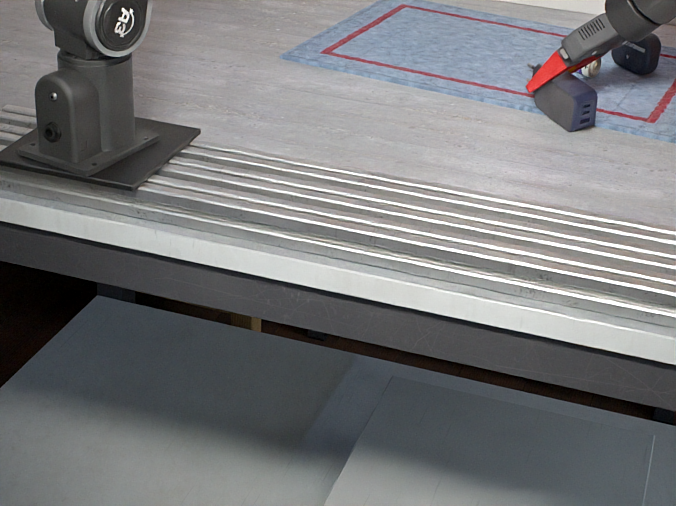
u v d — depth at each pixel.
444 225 0.981
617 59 1.416
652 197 1.114
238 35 1.469
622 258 0.943
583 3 1.617
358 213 1.002
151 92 1.287
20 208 1.047
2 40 1.411
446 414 1.586
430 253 0.947
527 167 1.160
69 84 0.995
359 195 1.017
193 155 1.081
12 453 1.663
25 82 1.295
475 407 1.603
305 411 1.782
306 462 1.677
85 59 1.005
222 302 1.033
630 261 0.941
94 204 1.034
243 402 1.795
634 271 0.922
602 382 0.946
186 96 1.282
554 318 0.923
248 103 1.273
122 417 1.748
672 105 1.316
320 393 1.825
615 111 1.292
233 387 1.827
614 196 1.111
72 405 1.768
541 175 1.145
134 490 1.607
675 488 1.665
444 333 0.974
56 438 1.697
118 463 1.655
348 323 1.000
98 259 1.057
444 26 1.527
